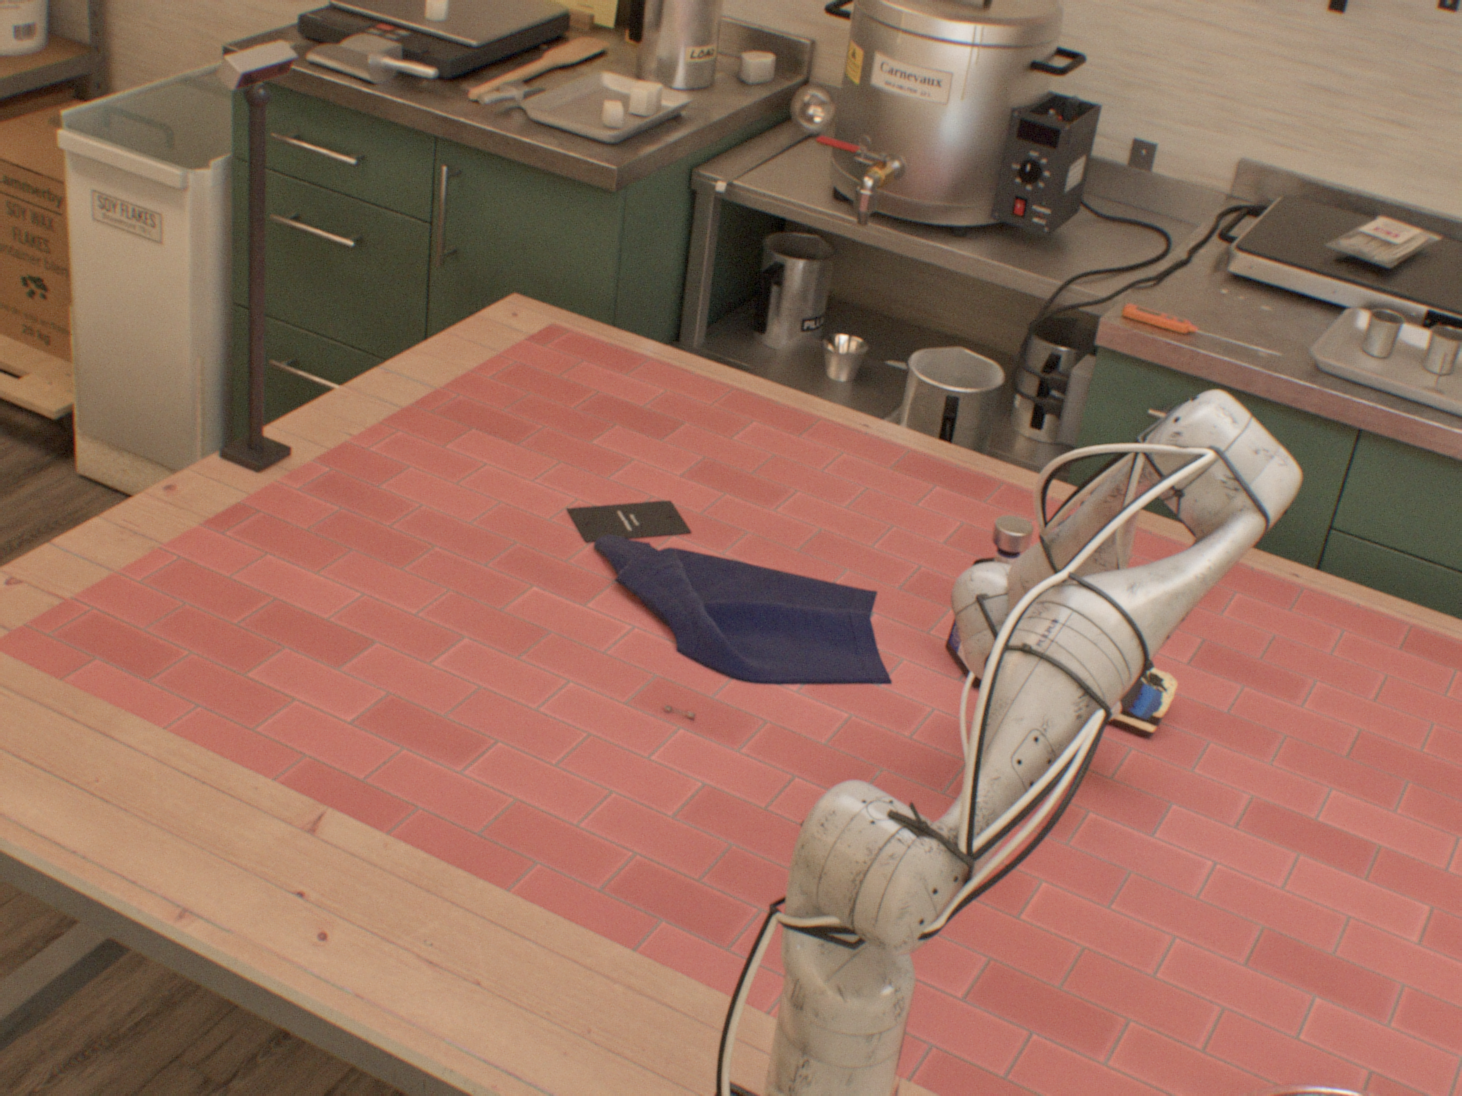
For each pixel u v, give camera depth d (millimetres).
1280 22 3068
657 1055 1646
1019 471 2619
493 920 1761
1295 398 2614
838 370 3069
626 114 3175
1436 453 2576
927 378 2964
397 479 2403
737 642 2179
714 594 2259
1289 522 2708
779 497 2479
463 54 3223
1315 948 1863
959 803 1366
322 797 1876
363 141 3199
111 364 3622
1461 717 2236
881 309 3587
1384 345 2682
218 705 1978
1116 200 3285
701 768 1986
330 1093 2569
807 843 1369
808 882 1372
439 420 2544
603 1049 1645
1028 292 2988
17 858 1781
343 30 3260
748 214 3438
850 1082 1432
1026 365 2882
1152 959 1822
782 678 2131
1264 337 2713
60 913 2790
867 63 2994
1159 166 3245
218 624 2098
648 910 1796
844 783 1393
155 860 1775
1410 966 1857
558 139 3044
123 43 4189
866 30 2983
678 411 2647
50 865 1761
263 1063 2599
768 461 2557
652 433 2584
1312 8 3038
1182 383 2703
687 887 1829
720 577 2292
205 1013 2662
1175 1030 1745
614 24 3590
